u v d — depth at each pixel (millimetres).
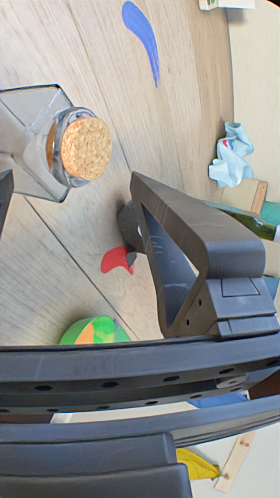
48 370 61
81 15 211
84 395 82
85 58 237
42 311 291
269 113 726
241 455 1446
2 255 227
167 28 338
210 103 572
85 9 211
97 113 278
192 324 91
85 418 1786
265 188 929
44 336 304
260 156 871
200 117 540
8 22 158
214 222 92
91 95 261
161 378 68
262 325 76
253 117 765
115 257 394
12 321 256
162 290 115
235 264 81
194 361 68
